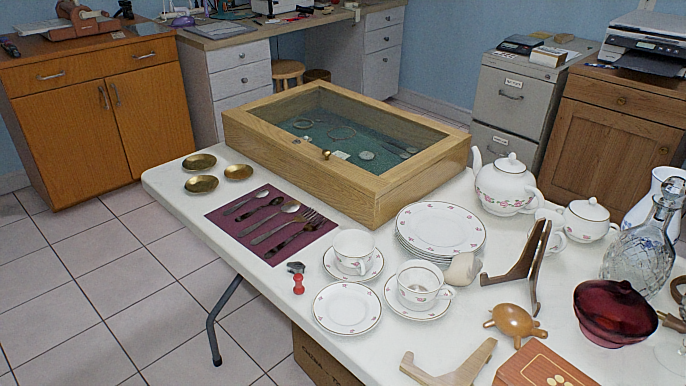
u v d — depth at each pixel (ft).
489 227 3.525
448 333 2.685
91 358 5.346
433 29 10.400
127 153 7.832
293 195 3.869
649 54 6.650
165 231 7.308
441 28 10.244
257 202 3.767
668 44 6.230
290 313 2.901
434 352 2.575
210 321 4.876
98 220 7.534
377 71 10.704
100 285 6.315
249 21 8.533
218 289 6.268
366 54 10.239
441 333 2.684
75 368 5.234
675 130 6.104
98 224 7.450
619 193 6.962
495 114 7.735
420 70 11.096
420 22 10.575
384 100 11.852
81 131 7.156
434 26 10.352
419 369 2.435
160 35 7.388
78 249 6.934
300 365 5.231
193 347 5.481
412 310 2.790
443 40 10.325
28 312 5.912
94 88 7.035
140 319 5.828
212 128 8.304
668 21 6.592
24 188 8.307
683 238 7.260
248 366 5.269
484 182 3.537
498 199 3.475
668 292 2.973
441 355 2.559
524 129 7.464
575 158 7.237
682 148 6.672
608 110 6.598
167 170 4.192
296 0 9.162
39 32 6.715
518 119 7.472
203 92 8.010
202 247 6.991
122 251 6.903
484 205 3.730
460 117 10.738
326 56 11.078
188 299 6.114
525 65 7.053
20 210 7.749
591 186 7.227
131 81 7.388
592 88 6.637
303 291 2.922
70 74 6.724
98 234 7.234
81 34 7.008
